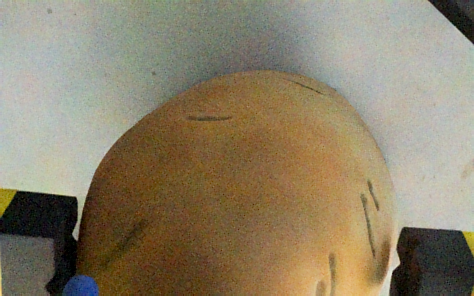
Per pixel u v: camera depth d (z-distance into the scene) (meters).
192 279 0.111
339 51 0.204
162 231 0.114
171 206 0.115
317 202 0.120
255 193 0.115
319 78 0.207
